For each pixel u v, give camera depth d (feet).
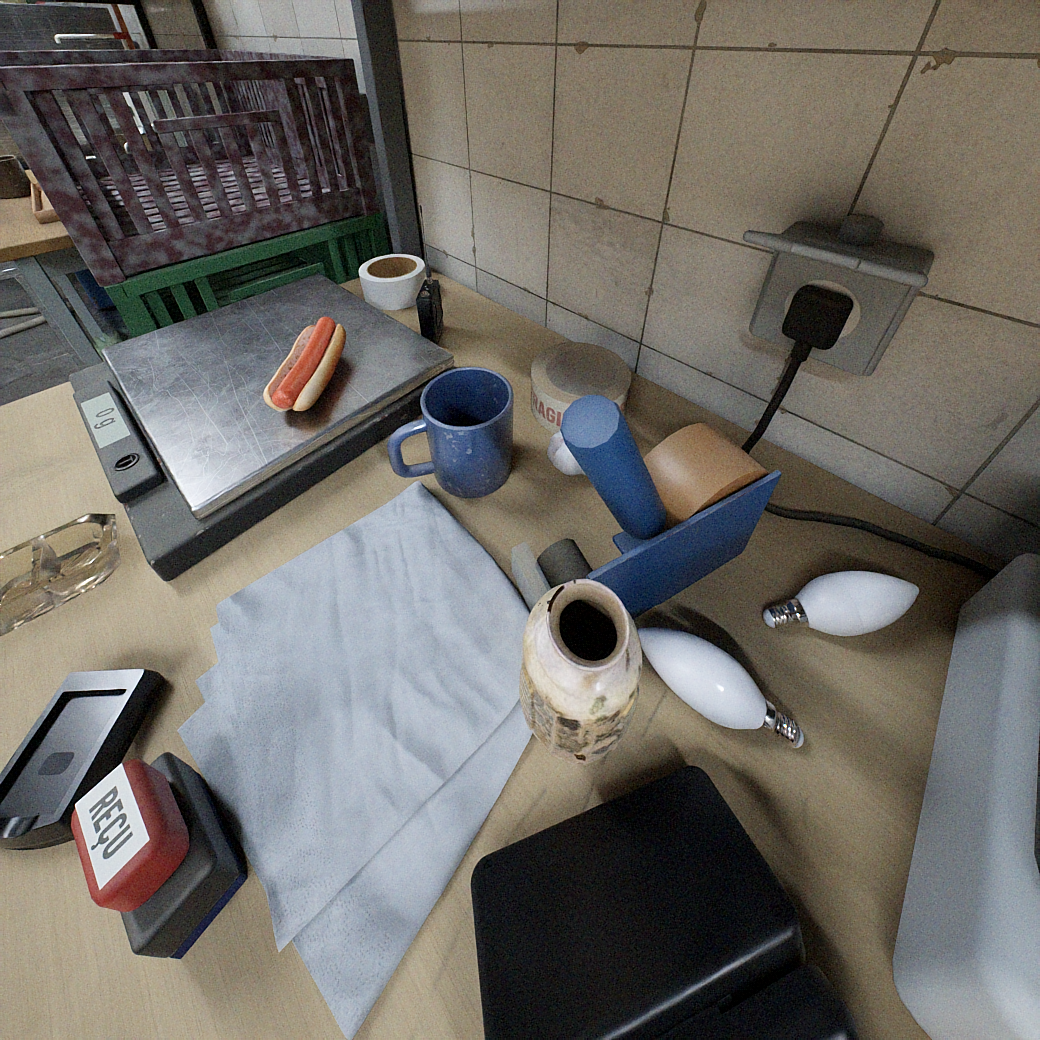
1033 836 0.582
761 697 0.862
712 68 1.214
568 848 0.702
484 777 0.811
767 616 1.024
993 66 0.875
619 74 1.399
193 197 1.966
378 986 0.628
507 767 0.821
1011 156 0.905
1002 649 0.794
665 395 1.702
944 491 1.233
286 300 1.955
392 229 2.470
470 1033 0.610
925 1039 0.610
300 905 0.684
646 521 0.856
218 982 0.641
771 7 1.075
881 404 1.256
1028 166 0.895
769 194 1.240
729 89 1.205
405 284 2.164
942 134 0.960
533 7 1.512
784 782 0.819
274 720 0.875
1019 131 0.885
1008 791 0.624
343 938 0.668
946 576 1.137
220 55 3.278
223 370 1.545
